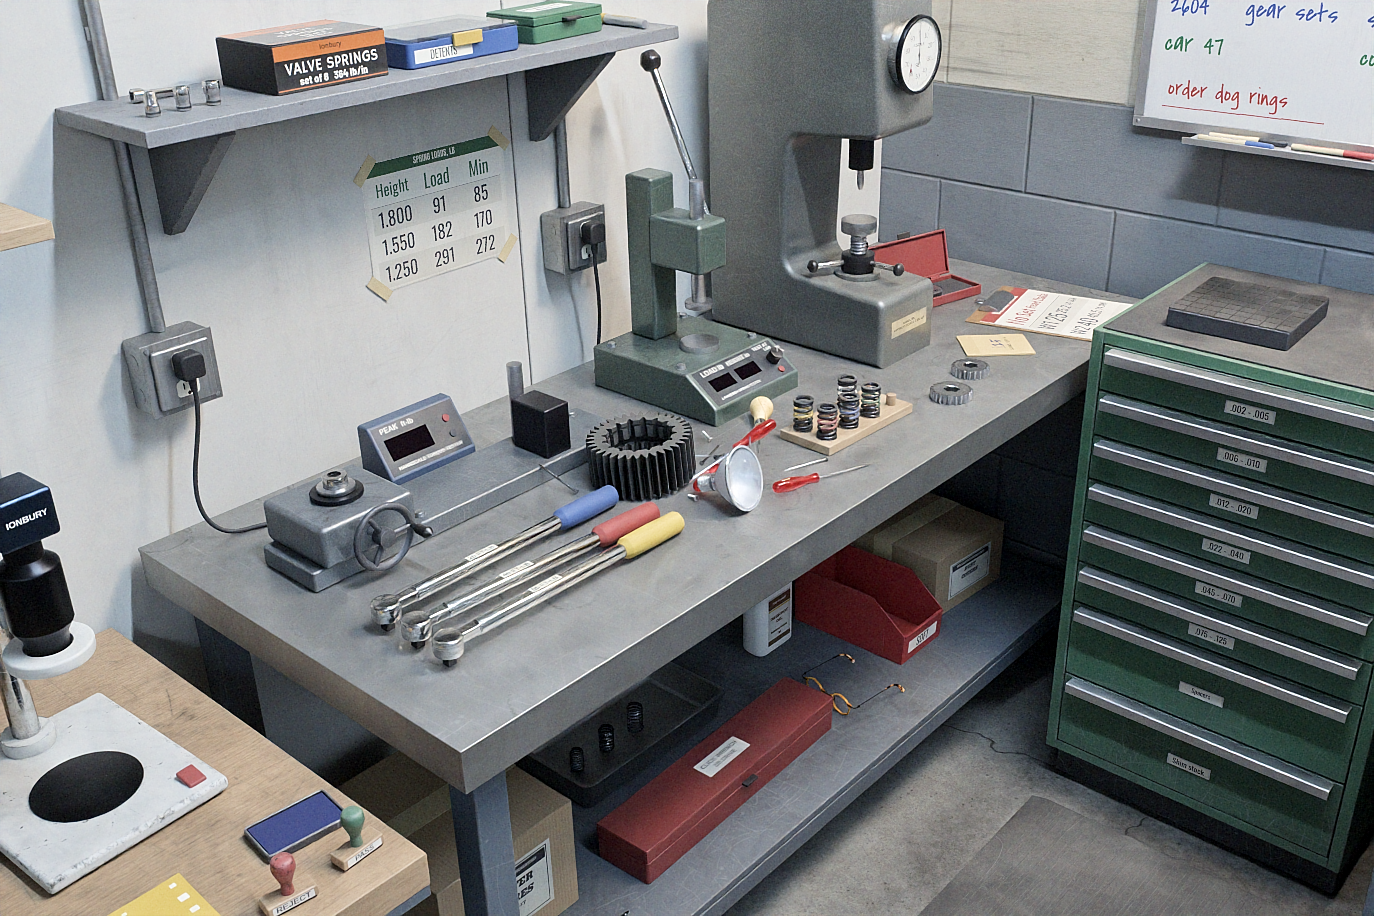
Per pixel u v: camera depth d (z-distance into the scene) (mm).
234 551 1889
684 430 2022
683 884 2182
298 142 1941
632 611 1725
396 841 1501
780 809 2336
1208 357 2192
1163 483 2324
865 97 2238
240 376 1977
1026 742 2830
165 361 1812
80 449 1824
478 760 1507
